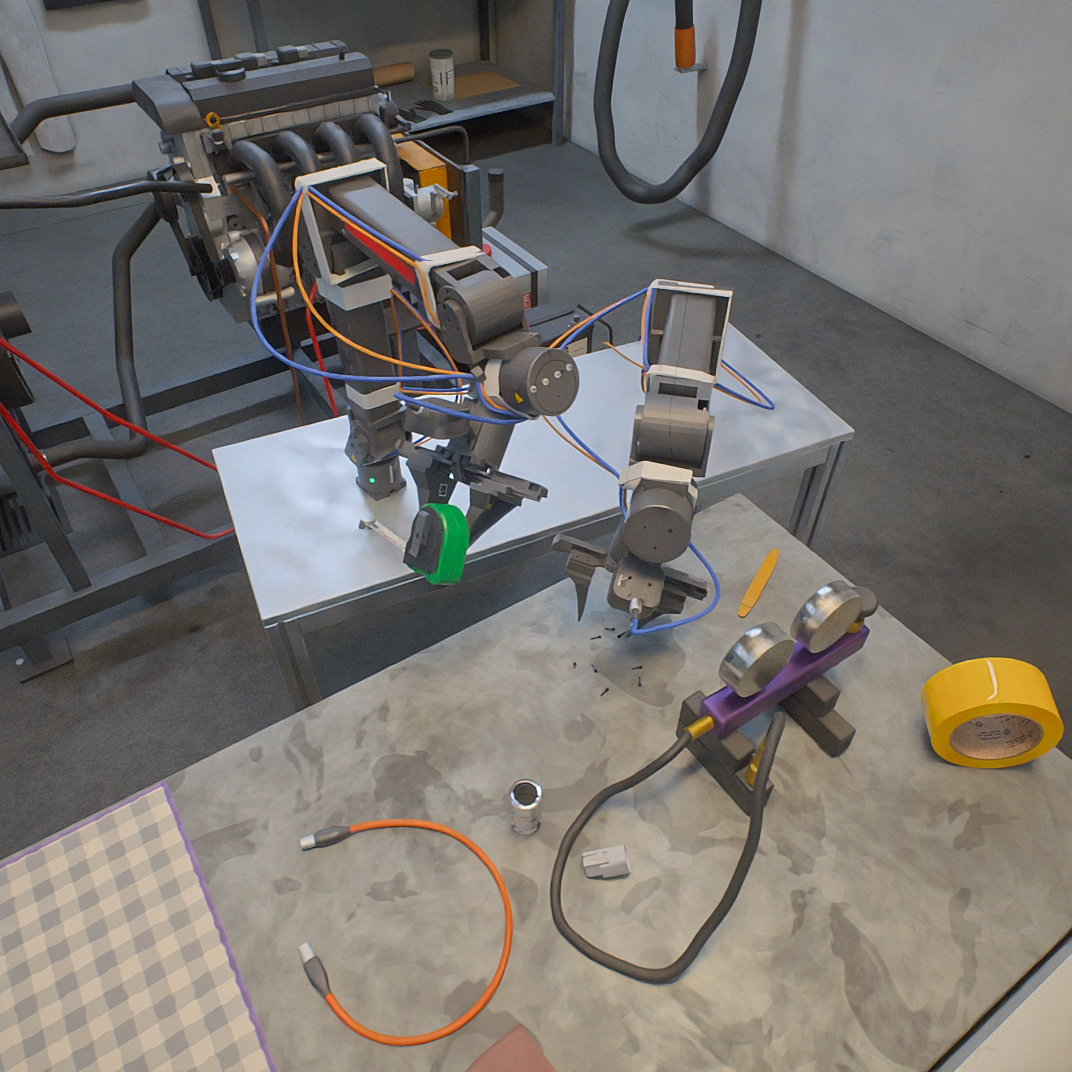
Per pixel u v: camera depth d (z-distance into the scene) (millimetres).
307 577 1090
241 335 3072
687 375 826
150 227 2173
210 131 1770
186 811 806
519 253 2687
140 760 1849
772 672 769
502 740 863
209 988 696
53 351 2991
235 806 810
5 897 747
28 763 1843
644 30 3683
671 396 798
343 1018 674
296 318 2163
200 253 1990
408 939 725
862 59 2888
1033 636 2106
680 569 1033
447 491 864
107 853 776
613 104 4040
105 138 3885
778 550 1052
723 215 3720
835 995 695
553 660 935
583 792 823
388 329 2028
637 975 697
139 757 1854
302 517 1169
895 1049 668
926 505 2445
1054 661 2052
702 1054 665
